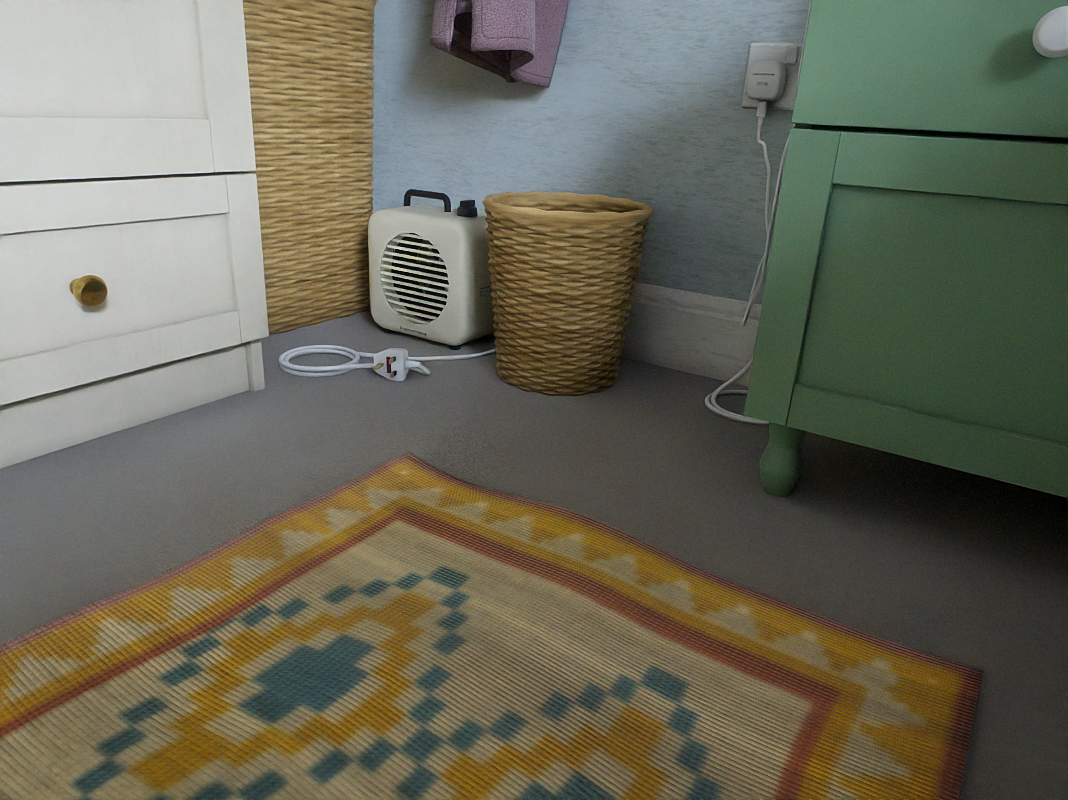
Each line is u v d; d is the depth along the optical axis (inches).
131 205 32.99
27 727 19.15
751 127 42.93
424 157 56.40
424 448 36.21
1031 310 25.01
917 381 27.55
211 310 37.90
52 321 31.69
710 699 21.34
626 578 26.47
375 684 21.22
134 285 34.28
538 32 46.33
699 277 47.11
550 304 41.14
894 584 27.43
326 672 21.58
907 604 26.33
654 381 46.84
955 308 26.22
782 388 30.09
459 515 29.94
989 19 23.26
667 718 20.60
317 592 24.98
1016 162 23.88
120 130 31.85
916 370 27.46
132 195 32.93
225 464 33.66
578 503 31.91
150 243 34.44
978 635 24.91
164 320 35.91
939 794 18.55
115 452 34.24
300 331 53.06
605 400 43.37
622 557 27.64
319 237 53.11
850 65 25.67
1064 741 20.75
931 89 24.58
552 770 18.80
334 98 50.86
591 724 20.27
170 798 17.54
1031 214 24.29
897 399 28.10
